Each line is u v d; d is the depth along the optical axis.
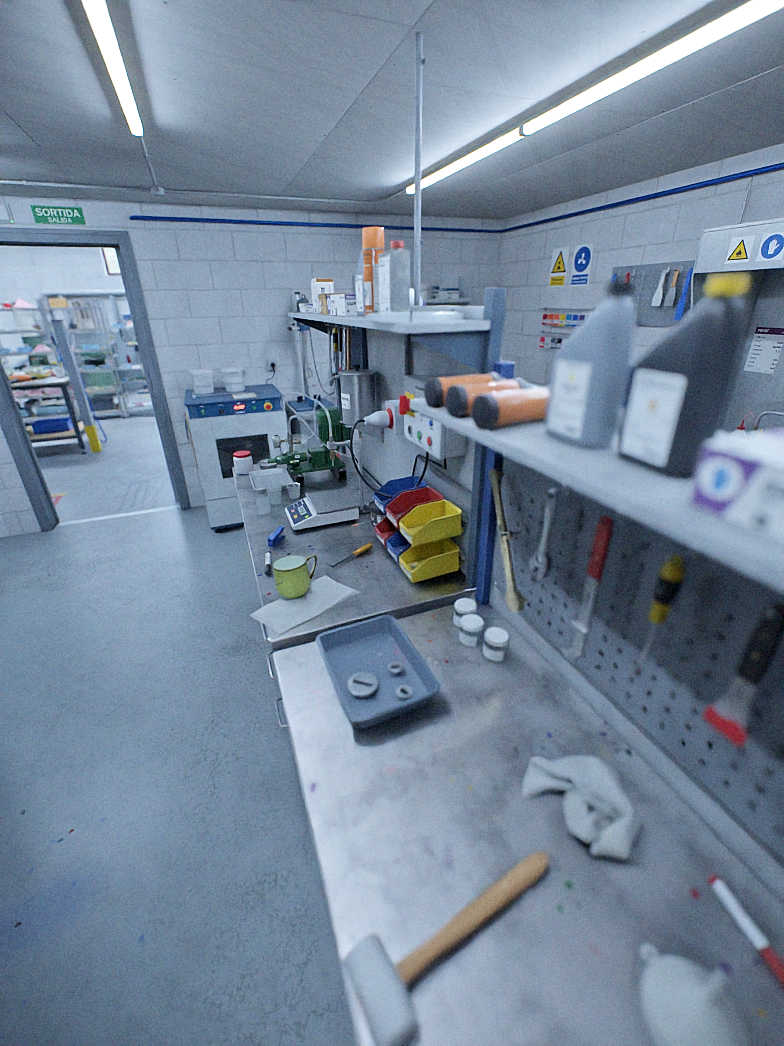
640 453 0.596
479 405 0.780
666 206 2.748
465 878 0.714
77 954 1.316
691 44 1.219
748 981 0.602
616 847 0.720
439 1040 0.559
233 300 3.634
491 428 0.789
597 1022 0.571
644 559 0.777
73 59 1.329
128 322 8.955
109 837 1.604
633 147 2.201
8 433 3.425
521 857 0.740
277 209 3.502
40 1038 1.166
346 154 2.233
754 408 2.457
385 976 0.570
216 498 3.551
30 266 8.490
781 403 2.336
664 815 0.796
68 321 8.901
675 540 0.716
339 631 1.183
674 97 1.653
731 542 0.419
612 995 0.592
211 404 3.289
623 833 0.729
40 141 1.988
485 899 0.665
